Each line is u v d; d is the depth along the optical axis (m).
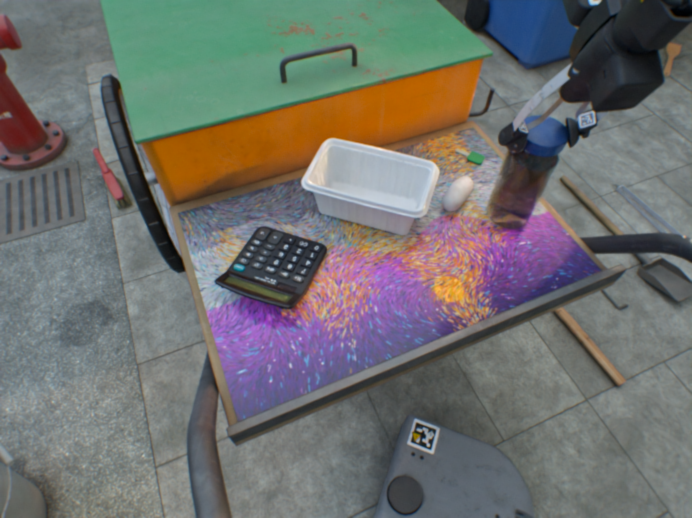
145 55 0.745
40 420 1.192
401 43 0.779
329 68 0.732
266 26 0.804
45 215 1.588
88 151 1.785
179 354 1.305
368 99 0.741
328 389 0.541
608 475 1.139
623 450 1.176
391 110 0.779
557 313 1.379
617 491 1.119
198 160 0.697
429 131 0.859
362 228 0.719
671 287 1.427
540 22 1.966
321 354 0.595
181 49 0.757
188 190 0.733
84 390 1.240
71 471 1.123
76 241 1.531
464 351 1.325
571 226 1.606
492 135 1.882
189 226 0.715
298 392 0.566
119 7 0.833
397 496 0.945
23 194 1.643
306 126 0.731
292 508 1.085
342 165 0.749
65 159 1.757
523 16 2.034
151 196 1.077
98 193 1.658
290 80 0.712
